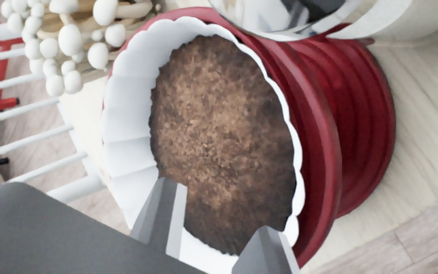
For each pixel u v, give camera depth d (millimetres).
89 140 365
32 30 256
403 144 214
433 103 200
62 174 1771
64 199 789
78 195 812
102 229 64
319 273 1142
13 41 1609
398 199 222
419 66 200
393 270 1012
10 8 272
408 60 203
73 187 807
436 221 925
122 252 62
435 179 207
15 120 1930
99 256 58
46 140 1791
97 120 353
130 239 65
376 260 1035
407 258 984
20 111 805
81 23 281
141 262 62
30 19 255
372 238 235
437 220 923
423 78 201
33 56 258
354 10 91
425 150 208
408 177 216
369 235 236
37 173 782
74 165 1700
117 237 64
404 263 991
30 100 1807
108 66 270
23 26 267
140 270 60
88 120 360
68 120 871
